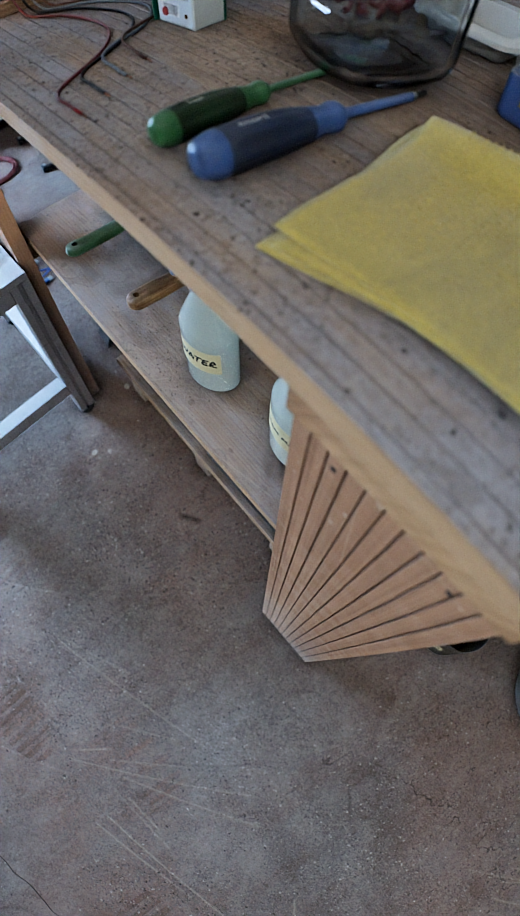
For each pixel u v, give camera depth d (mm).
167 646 998
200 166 218
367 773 890
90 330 1314
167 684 968
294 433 250
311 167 239
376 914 778
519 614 162
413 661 975
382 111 263
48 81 290
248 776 894
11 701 949
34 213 1523
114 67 289
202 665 982
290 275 208
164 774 896
